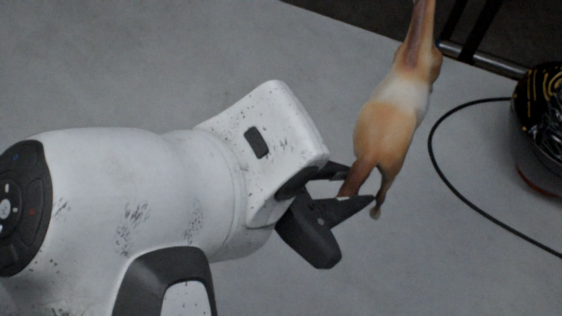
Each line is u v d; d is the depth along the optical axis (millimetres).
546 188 1012
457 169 1065
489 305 951
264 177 472
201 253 442
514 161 1043
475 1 2456
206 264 439
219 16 1158
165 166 427
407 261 967
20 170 386
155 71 1076
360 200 632
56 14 1106
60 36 1083
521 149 990
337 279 936
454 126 1110
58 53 1065
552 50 2383
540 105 1094
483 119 1127
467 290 958
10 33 1071
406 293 941
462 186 1050
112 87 1047
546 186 1004
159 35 1116
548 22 2456
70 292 389
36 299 389
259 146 475
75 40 1084
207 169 457
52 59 1057
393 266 960
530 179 1025
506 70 2037
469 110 1133
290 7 1194
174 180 428
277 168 470
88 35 1093
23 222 376
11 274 382
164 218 420
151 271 406
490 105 1146
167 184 423
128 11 1132
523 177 1072
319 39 1165
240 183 471
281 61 1126
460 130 1107
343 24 1192
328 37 1171
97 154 399
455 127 1109
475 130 1112
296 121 471
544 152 953
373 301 927
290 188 482
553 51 2382
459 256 984
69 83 1039
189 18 1145
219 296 898
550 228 1034
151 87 1058
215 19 1153
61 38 1082
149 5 1147
